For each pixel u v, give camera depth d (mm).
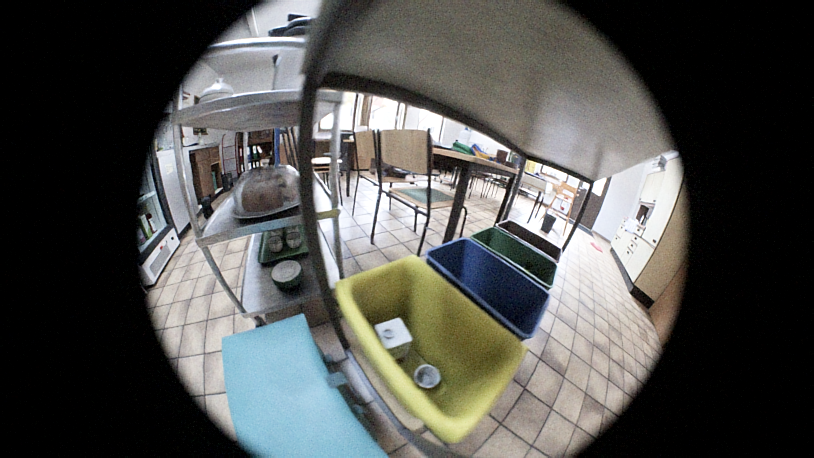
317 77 117
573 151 259
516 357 204
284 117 400
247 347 214
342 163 3591
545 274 523
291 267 587
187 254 552
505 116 251
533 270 564
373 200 2083
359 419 218
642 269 769
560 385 381
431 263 427
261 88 1766
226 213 348
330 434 131
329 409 179
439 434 112
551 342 619
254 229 311
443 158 775
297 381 206
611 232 2659
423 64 130
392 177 1380
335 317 378
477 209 2451
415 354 491
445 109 288
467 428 106
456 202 765
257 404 117
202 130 1057
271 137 2384
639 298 758
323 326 616
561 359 509
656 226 634
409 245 1314
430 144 603
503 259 483
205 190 1085
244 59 894
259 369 187
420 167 709
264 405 124
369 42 86
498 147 5139
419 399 146
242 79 1315
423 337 448
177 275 376
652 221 737
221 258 708
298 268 580
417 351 492
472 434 280
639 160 80
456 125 5767
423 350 466
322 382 227
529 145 440
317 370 248
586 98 70
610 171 211
